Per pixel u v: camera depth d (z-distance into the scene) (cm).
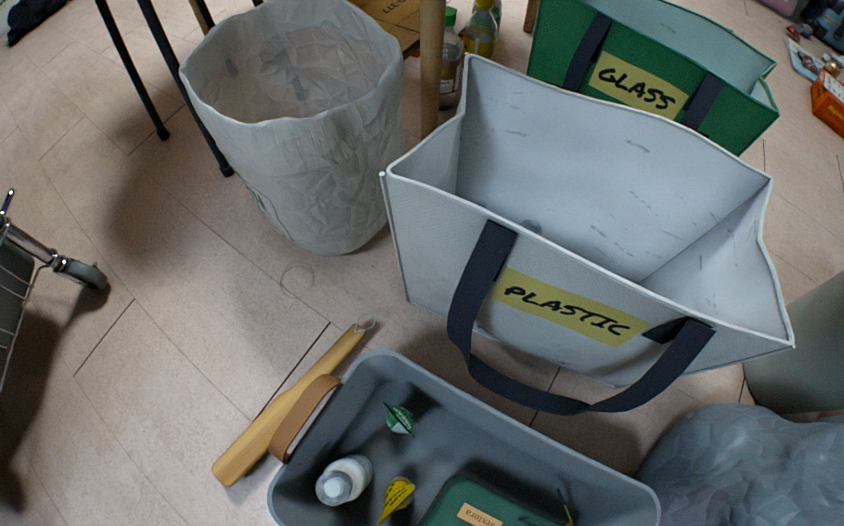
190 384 48.2
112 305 54.3
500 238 26.7
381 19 87.5
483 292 28.9
